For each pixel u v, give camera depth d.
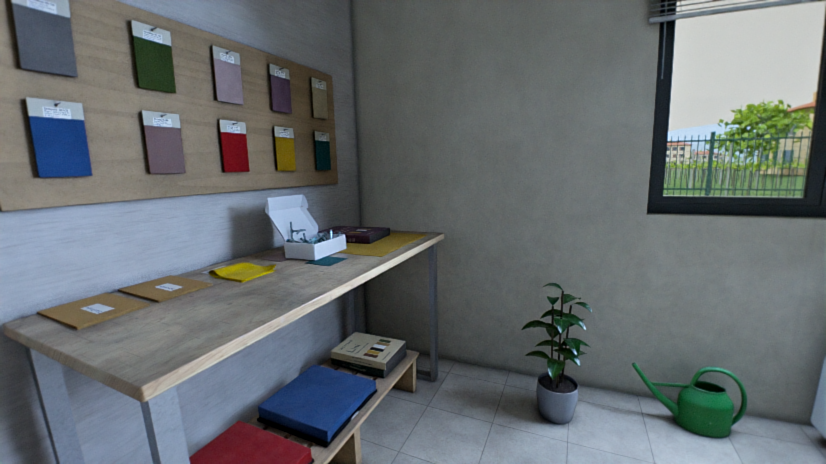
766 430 1.513
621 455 1.432
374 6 2.060
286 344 1.770
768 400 1.570
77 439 0.919
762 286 1.516
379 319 2.419
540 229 1.881
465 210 2.037
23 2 0.822
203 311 0.884
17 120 0.841
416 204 2.160
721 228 1.548
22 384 0.880
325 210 2.004
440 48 1.941
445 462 1.437
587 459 1.422
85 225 0.998
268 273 1.213
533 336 1.992
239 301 0.949
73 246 0.974
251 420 1.424
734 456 1.387
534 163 1.838
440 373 2.084
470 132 1.951
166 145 1.167
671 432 1.542
